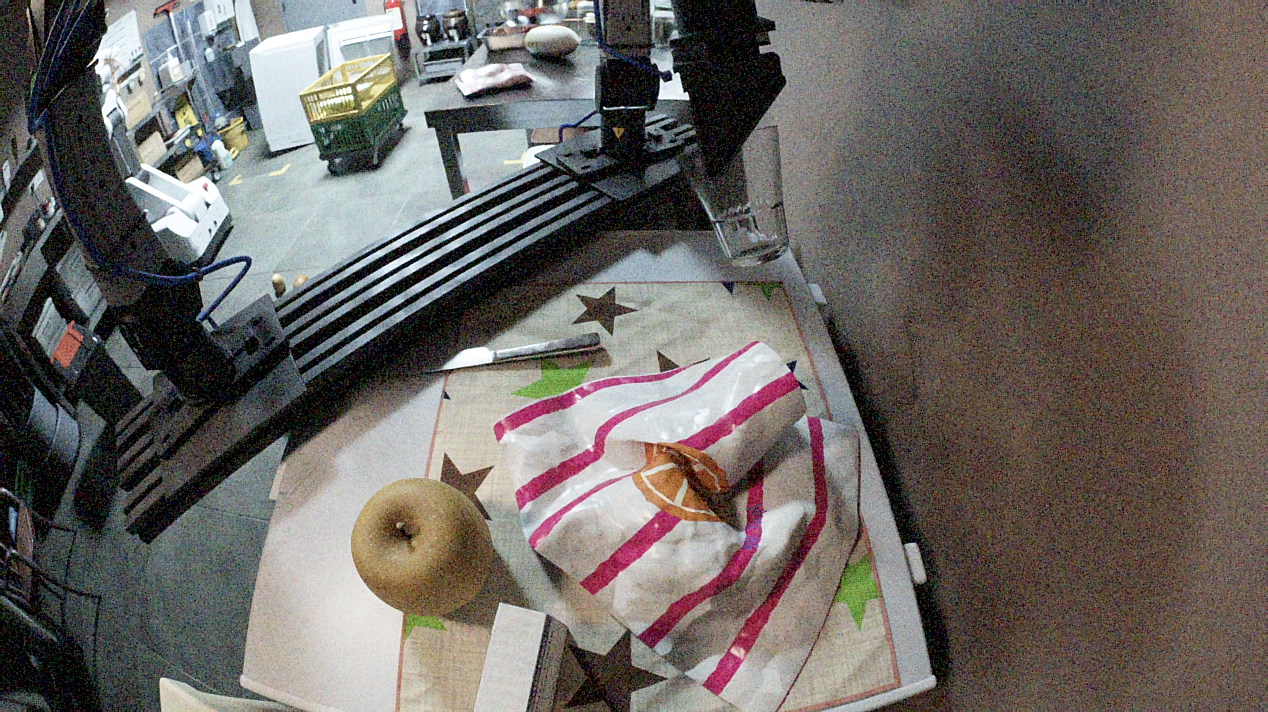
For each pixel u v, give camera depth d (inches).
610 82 19.51
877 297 18.61
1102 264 7.29
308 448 14.16
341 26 105.03
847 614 11.16
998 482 11.10
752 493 13.11
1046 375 9.44
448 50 139.39
